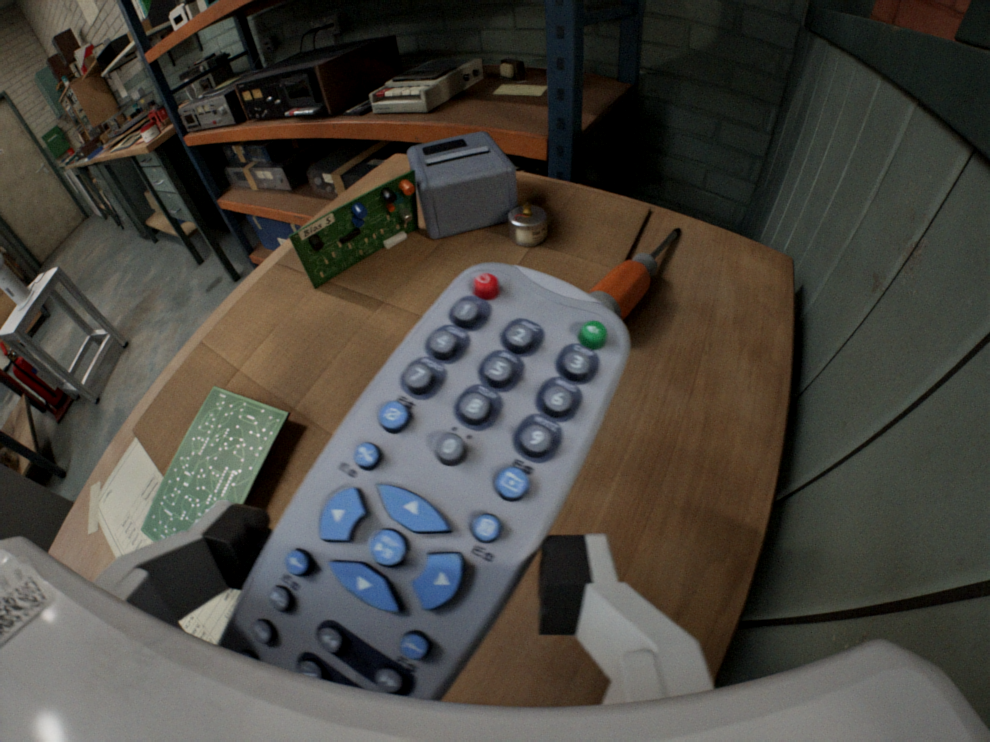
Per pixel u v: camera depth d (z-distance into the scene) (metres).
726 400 0.246
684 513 0.210
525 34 0.805
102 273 2.162
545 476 0.086
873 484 0.138
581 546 0.079
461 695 0.166
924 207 0.128
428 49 0.951
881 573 0.104
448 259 0.337
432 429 0.091
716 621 0.173
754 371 0.256
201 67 1.055
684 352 0.271
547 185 0.394
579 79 0.476
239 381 0.285
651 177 0.992
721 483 0.216
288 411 0.266
